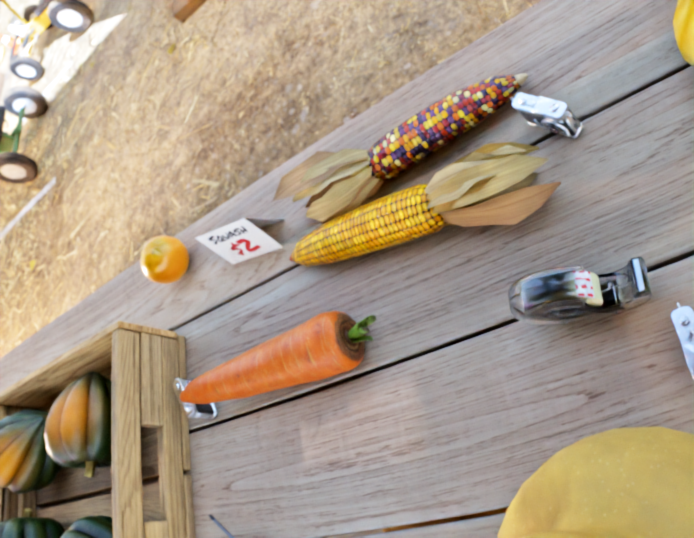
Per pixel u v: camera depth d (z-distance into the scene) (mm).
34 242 3118
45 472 811
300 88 1898
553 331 449
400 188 587
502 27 556
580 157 471
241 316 694
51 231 2987
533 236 481
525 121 513
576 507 272
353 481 531
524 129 512
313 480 561
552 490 294
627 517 252
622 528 246
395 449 512
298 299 639
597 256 441
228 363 604
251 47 2164
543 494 298
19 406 943
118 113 2808
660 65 444
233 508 621
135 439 640
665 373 388
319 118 1795
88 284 2532
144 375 684
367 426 538
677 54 437
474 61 568
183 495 658
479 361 483
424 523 865
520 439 443
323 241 579
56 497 858
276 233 692
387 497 504
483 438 462
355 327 523
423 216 513
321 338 525
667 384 385
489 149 494
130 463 623
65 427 667
